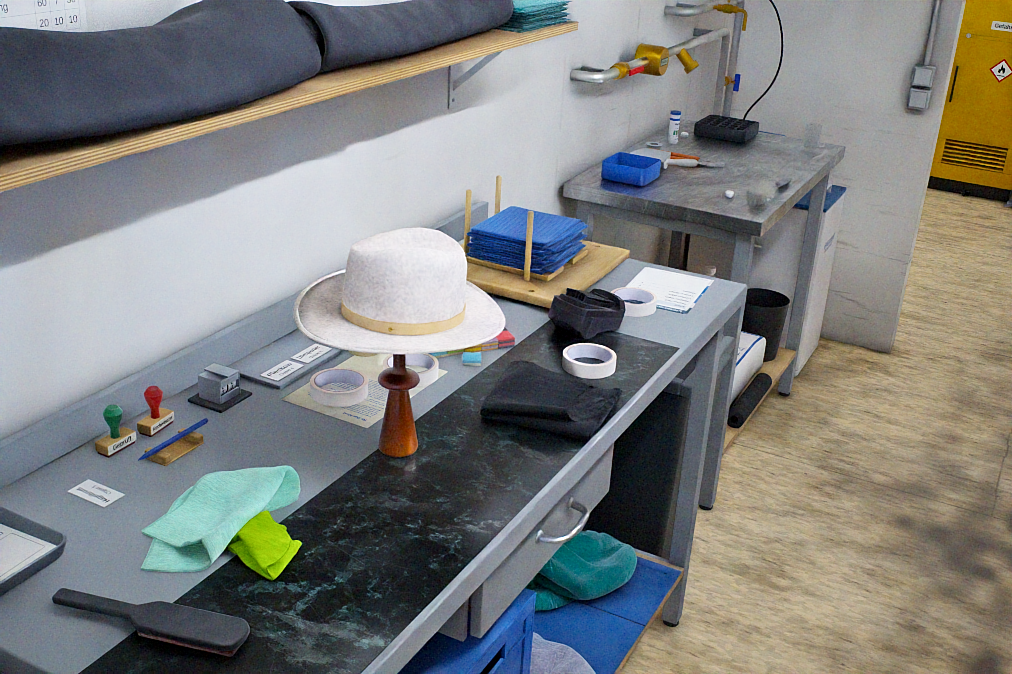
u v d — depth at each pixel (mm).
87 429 1609
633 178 2962
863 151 3992
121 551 1381
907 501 3245
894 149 3938
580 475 1668
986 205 6106
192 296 1786
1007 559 2998
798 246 3795
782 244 3820
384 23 1717
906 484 3333
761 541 3020
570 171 3027
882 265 4103
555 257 2242
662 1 3340
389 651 1240
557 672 2171
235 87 1392
